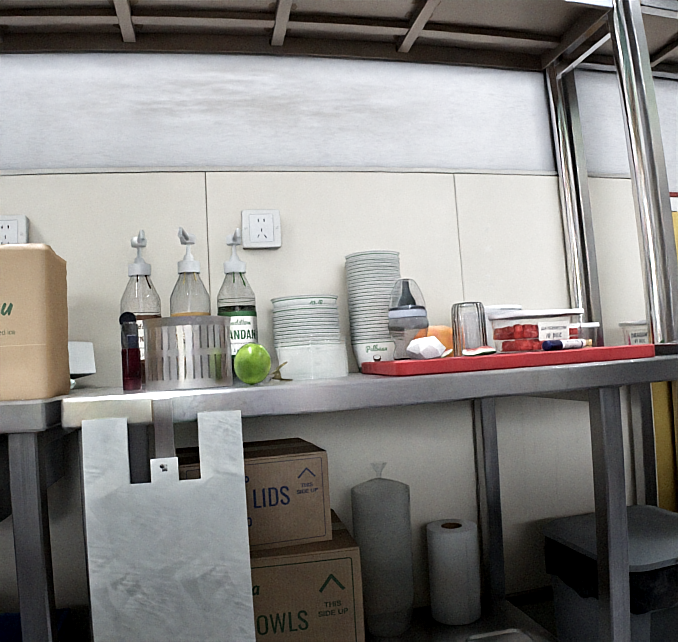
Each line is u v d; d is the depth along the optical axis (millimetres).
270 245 1296
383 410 1348
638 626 989
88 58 1285
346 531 1074
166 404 751
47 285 784
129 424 744
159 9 1211
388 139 1414
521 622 1178
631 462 1471
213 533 732
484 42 1432
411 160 1422
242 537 738
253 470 998
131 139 1291
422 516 1346
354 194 1377
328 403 797
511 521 1390
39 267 774
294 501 1014
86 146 1269
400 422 1354
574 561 1136
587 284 1452
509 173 1461
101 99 1284
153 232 1278
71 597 1179
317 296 1172
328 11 1268
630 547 1037
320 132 1381
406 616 1181
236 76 1351
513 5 1269
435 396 828
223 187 1316
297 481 1018
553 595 1238
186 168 1300
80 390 1064
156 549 715
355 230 1370
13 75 1248
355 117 1402
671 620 1000
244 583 731
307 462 1026
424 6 1227
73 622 1175
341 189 1372
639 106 1200
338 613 963
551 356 897
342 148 1389
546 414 1431
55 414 774
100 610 692
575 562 1133
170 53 1324
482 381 844
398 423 1353
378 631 1193
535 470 1413
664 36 1415
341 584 967
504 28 1367
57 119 1261
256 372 842
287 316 1169
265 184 1336
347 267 1267
